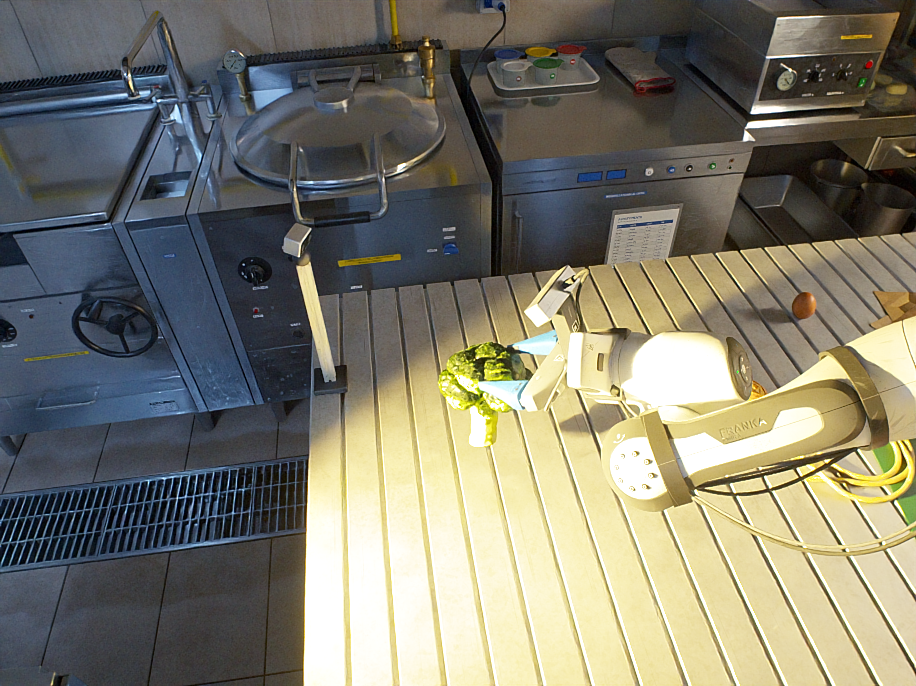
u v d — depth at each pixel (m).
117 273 1.707
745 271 1.365
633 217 1.963
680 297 1.308
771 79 1.865
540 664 0.798
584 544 0.916
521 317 1.284
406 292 1.341
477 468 1.017
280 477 2.111
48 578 1.855
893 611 0.827
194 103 2.001
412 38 2.264
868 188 2.506
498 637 0.824
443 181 1.702
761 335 1.220
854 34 1.802
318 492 0.991
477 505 0.968
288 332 1.943
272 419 2.286
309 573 0.894
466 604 0.857
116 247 1.653
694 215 1.997
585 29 2.333
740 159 1.879
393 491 0.990
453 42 2.296
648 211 1.957
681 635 0.817
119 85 2.103
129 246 1.657
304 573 1.858
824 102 1.944
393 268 1.839
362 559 0.908
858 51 1.844
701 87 2.122
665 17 2.343
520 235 1.886
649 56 2.245
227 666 1.669
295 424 2.267
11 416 2.004
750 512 0.945
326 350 1.092
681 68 2.246
